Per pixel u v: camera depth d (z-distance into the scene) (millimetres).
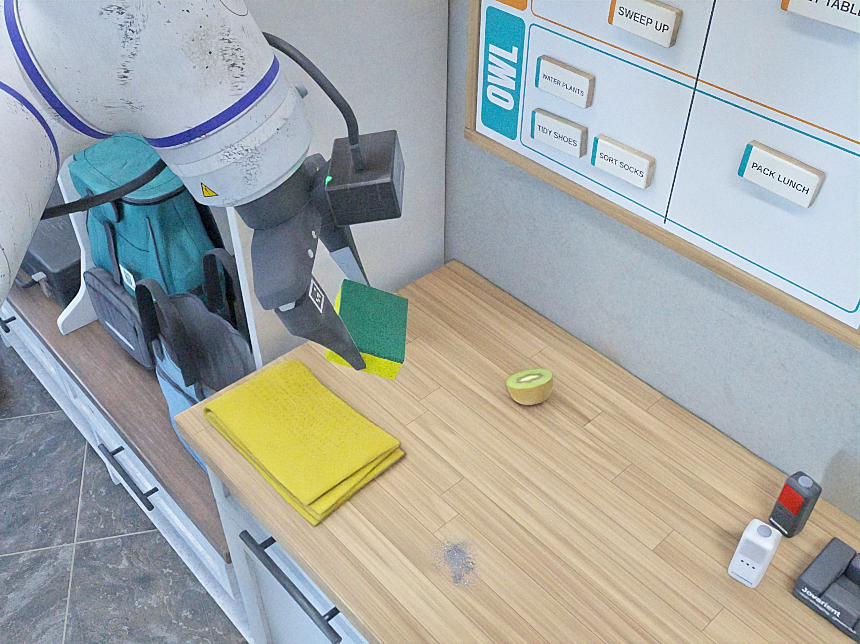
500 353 1136
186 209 1371
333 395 1057
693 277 959
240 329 1677
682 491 967
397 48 1030
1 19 484
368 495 962
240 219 996
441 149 1180
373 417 1050
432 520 937
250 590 1278
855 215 763
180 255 1389
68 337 1658
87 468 1999
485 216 1193
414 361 1124
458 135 1156
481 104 1069
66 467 2001
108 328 1578
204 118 508
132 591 1760
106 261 1494
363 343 653
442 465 994
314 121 998
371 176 560
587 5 878
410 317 1190
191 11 478
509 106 1032
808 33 720
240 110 514
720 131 828
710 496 962
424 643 830
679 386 1056
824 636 837
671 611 856
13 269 432
